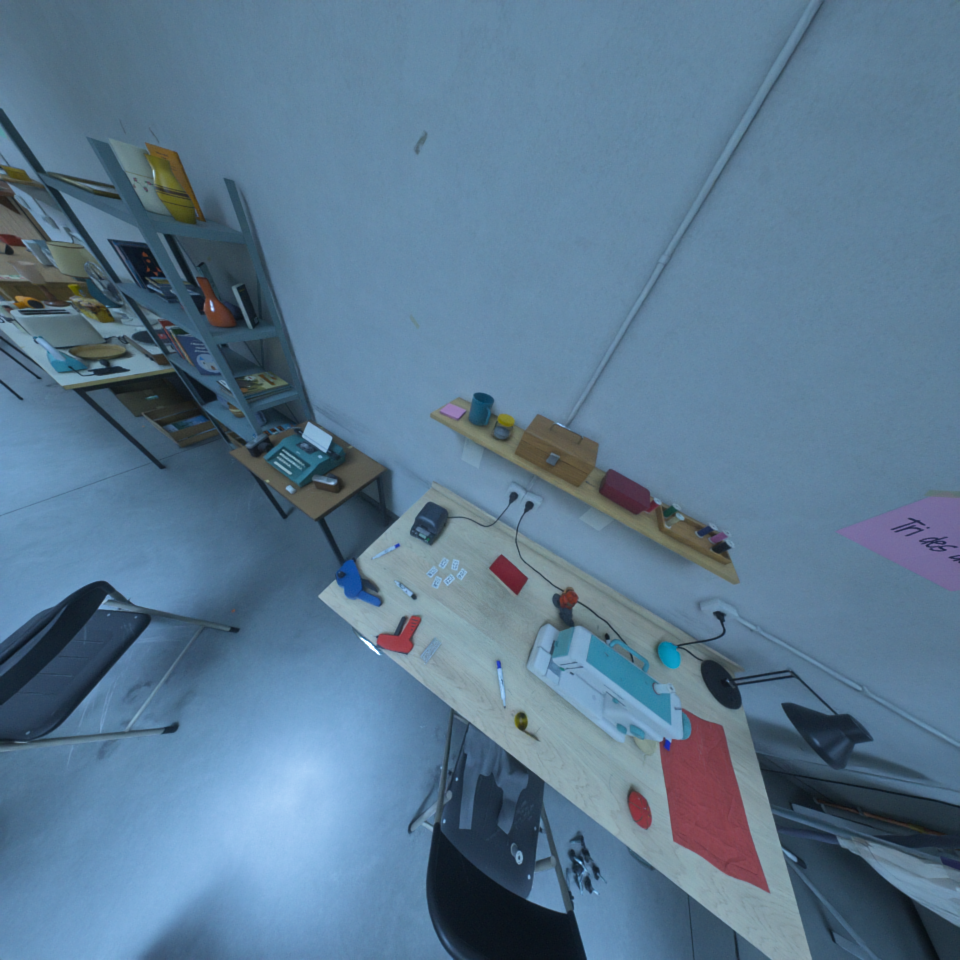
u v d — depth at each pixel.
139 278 1.155
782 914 0.580
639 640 1.016
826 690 0.877
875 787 1.042
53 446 1.679
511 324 0.704
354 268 0.848
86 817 0.794
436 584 0.983
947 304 0.357
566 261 0.561
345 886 0.827
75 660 0.781
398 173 0.619
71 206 1.700
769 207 0.388
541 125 0.458
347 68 0.545
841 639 0.740
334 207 0.755
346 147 0.641
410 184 0.621
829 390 0.469
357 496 2.046
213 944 0.705
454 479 1.277
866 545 0.576
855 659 0.754
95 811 0.805
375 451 1.518
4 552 1.217
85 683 0.752
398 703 1.211
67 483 1.532
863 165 0.331
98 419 1.931
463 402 0.927
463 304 0.738
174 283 0.849
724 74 0.343
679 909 0.953
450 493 1.293
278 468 1.217
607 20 0.363
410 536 1.108
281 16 0.546
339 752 1.047
